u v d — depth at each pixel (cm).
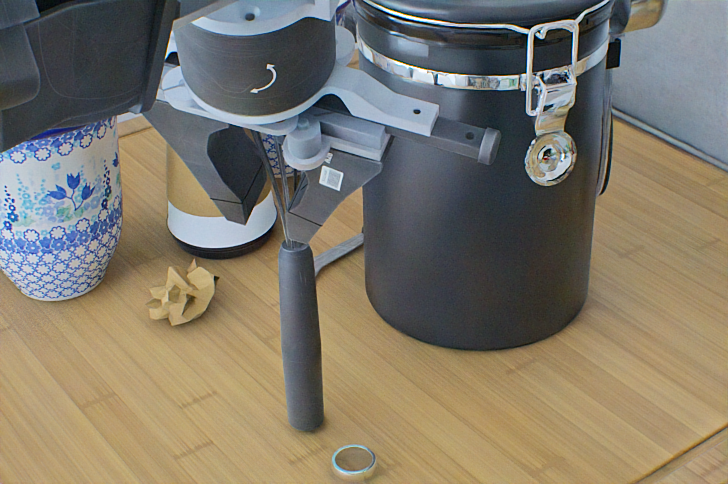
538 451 60.5
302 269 56.7
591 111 62.5
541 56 58.5
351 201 81.0
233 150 52.3
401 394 64.5
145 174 84.7
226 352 67.7
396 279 66.9
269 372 66.2
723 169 94.2
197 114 48.1
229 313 70.8
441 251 64.2
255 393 64.7
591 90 61.8
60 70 30.8
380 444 61.2
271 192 76.8
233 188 52.4
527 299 65.7
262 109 44.0
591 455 60.2
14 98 27.3
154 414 63.4
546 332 67.6
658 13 65.1
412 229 64.5
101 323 70.2
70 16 30.1
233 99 43.5
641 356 66.6
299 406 60.7
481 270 64.3
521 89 58.9
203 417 63.2
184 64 43.8
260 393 64.7
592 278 73.0
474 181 61.6
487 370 66.0
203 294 68.9
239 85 42.8
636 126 100.6
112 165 69.2
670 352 66.9
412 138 46.1
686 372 65.4
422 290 66.0
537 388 64.6
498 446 60.9
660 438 61.0
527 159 59.8
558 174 60.7
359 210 80.1
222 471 59.8
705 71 93.3
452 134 45.6
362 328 69.4
